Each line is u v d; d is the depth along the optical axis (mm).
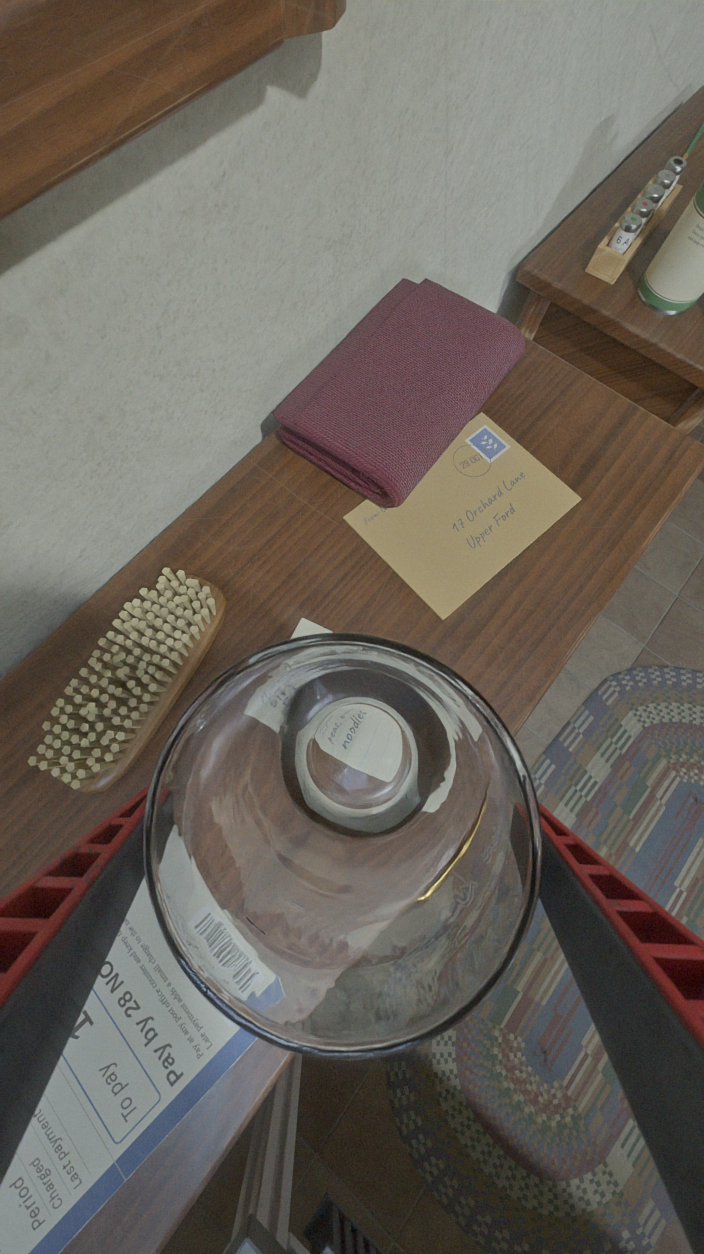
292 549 353
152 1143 245
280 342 357
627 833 1138
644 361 610
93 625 330
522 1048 1003
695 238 506
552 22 374
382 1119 963
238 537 355
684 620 1320
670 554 1383
